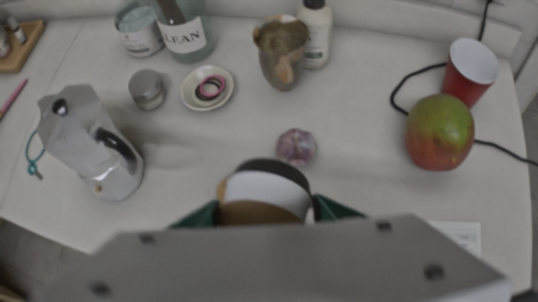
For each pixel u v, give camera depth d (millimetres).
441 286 88
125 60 681
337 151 564
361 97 606
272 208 249
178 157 576
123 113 622
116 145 397
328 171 550
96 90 652
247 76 640
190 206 538
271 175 260
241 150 575
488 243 478
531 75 649
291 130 541
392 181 536
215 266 119
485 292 81
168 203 541
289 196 258
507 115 575
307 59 615
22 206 549
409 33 657
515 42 589
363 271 107
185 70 656
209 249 136
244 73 643
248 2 671
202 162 569
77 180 567
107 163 477
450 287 87
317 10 537
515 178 520
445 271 97
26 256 1357
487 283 84
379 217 163
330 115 594
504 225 487
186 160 572
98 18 753
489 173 529
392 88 612
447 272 96
